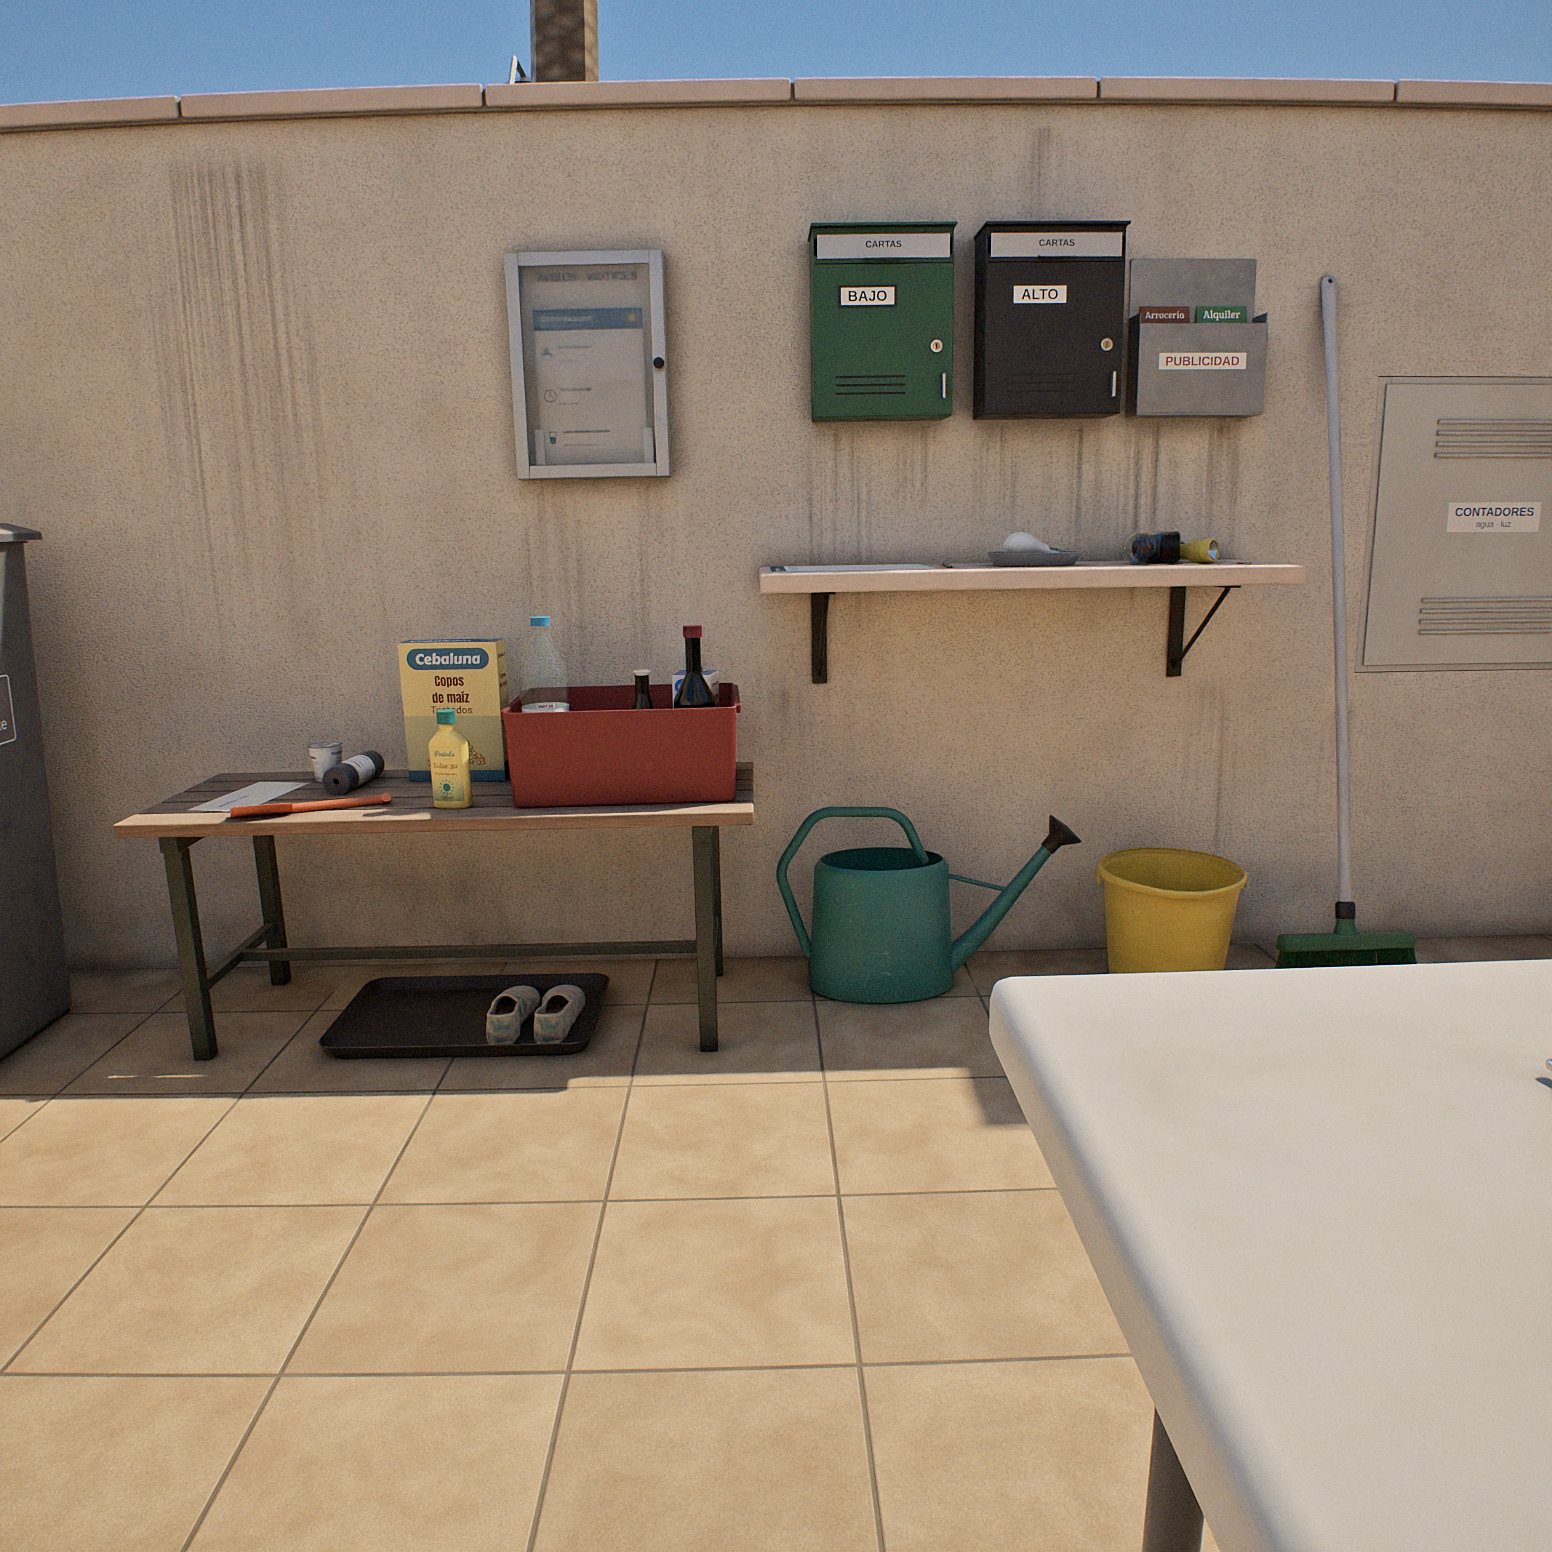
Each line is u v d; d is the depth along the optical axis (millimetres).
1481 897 2446
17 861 2032
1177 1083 390
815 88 2052
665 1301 1363
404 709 2132
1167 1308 282
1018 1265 1416
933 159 2104
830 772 2360
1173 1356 271
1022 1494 1075
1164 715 2345
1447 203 2133
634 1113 1805
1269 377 2200
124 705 2305
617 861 2395
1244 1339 267
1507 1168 332
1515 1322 268
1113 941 2205
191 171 2086
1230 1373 256
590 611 2280
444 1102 1848
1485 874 2434
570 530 2244
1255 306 2170
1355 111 2094
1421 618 2306
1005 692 2329
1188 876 2306
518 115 2076
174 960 2429
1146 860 2327
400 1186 1611
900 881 2148
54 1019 2161
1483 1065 395
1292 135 2103
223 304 2139
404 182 2098
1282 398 2209
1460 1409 242
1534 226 2143
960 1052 1990
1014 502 2246
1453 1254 294
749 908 2423
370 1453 1136
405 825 1896
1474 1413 241
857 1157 1668
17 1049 2047
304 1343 1295
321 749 2153
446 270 2133
